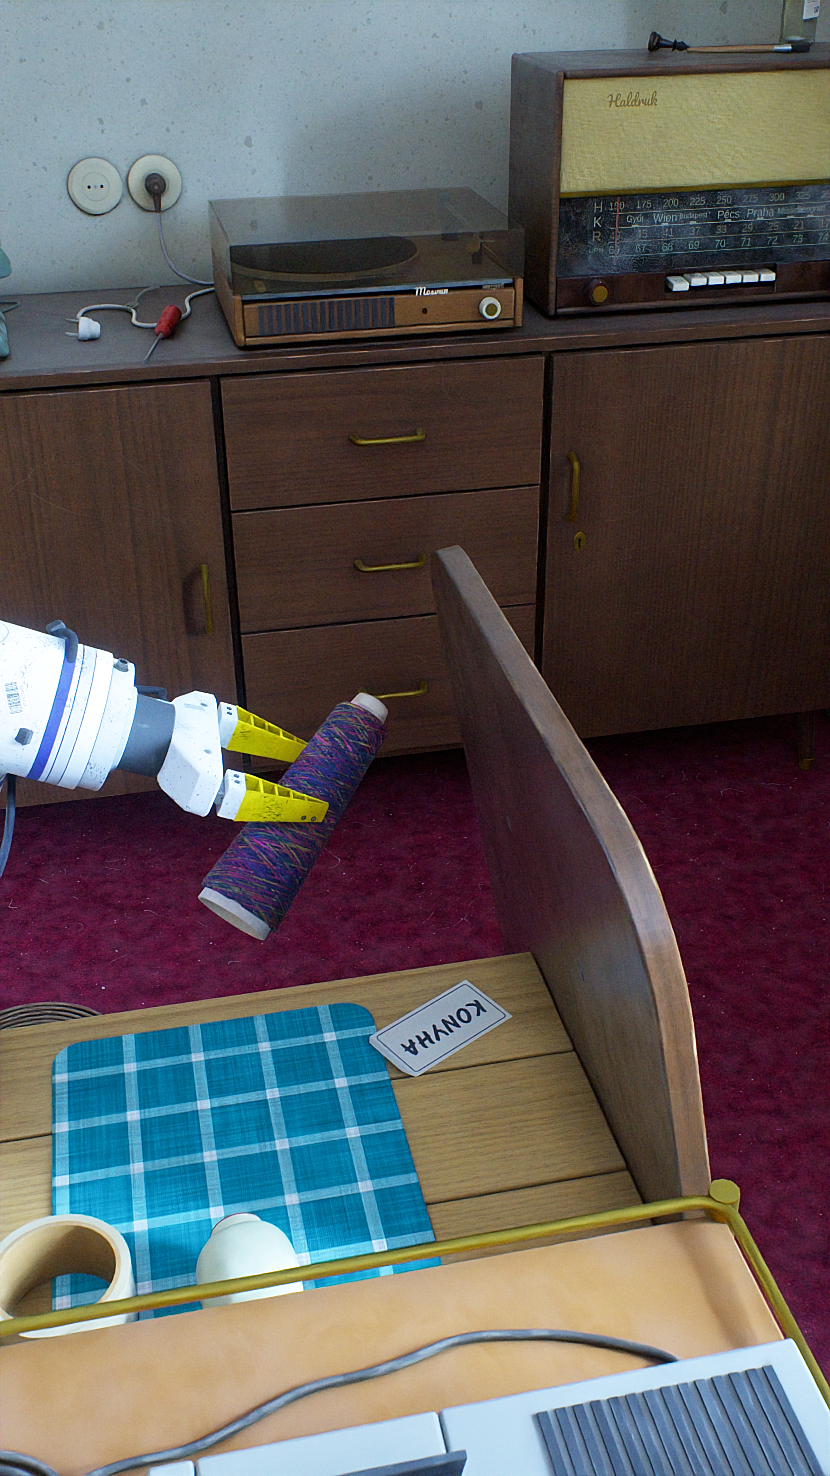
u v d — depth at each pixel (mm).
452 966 1244
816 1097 1862
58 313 2150
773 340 2066
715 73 1958
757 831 2378
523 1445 632
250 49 2167
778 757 2575
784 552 2246
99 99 2158
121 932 2169
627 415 2076
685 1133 854
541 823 1014
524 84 2054
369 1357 748
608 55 2055
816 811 2426
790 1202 1716
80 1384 736
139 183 2218
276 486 2018
